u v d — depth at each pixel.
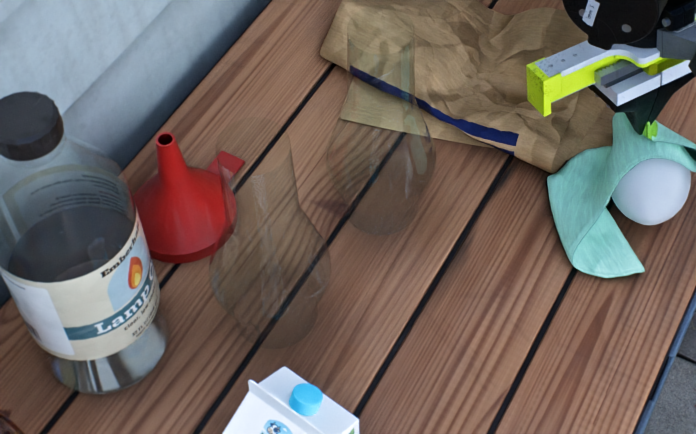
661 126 0.905
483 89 0.985
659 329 0.859
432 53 0.972
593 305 0.869
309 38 1.017
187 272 0.868
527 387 0.825
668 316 0.867
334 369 0.826
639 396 0.826
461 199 0.921
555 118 0.957
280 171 0.929
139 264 0.732
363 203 0.914
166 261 0.872
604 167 0.935
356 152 0.944
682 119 0.983
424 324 0.852
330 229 0.898
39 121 0.627
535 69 0.790
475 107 0.962
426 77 0.958
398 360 0.833
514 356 0.840
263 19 1.028
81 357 0.757
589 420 0.813
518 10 1.051
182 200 0.851
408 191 0.923
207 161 0.931
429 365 0.832
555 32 0.984
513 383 0.830
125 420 0.797
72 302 0.704
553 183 0.922
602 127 0.969
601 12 0.714
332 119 0.964
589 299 0.872
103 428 0.793
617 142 0.905
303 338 0.840
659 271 0.890
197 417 0.800
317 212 0.907
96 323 0.730
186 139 0.943
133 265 0.723
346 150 0.945
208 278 0.866
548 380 0.830
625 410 0.819
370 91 0.982
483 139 0.939
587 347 0.847
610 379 0.833
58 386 0.810
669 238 0.909
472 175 0.936
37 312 0.716
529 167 0.944
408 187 0.926
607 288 0.878
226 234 0.880
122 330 0.752
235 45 1.008
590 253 0.892
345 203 0.913
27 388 0.808
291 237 0.891
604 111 0.982
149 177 0.919
